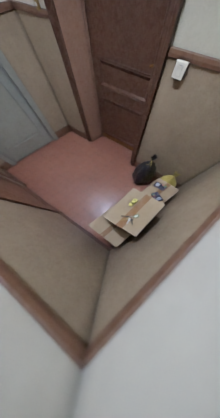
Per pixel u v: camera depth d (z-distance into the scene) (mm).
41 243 559
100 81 1220
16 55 1073
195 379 120
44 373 196
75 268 548
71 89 1259
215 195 469
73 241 863
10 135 1531
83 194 1659
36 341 227
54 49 994
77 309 351
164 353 157
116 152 1882
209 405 102
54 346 237
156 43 777
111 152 1884
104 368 201
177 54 615
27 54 1111
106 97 1341
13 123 1456
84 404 176
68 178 1748
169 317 193
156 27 722
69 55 970
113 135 1842
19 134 1591
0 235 430
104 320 313
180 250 311
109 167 1794
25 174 1787
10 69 1100
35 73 1241
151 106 915
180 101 785
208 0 460
